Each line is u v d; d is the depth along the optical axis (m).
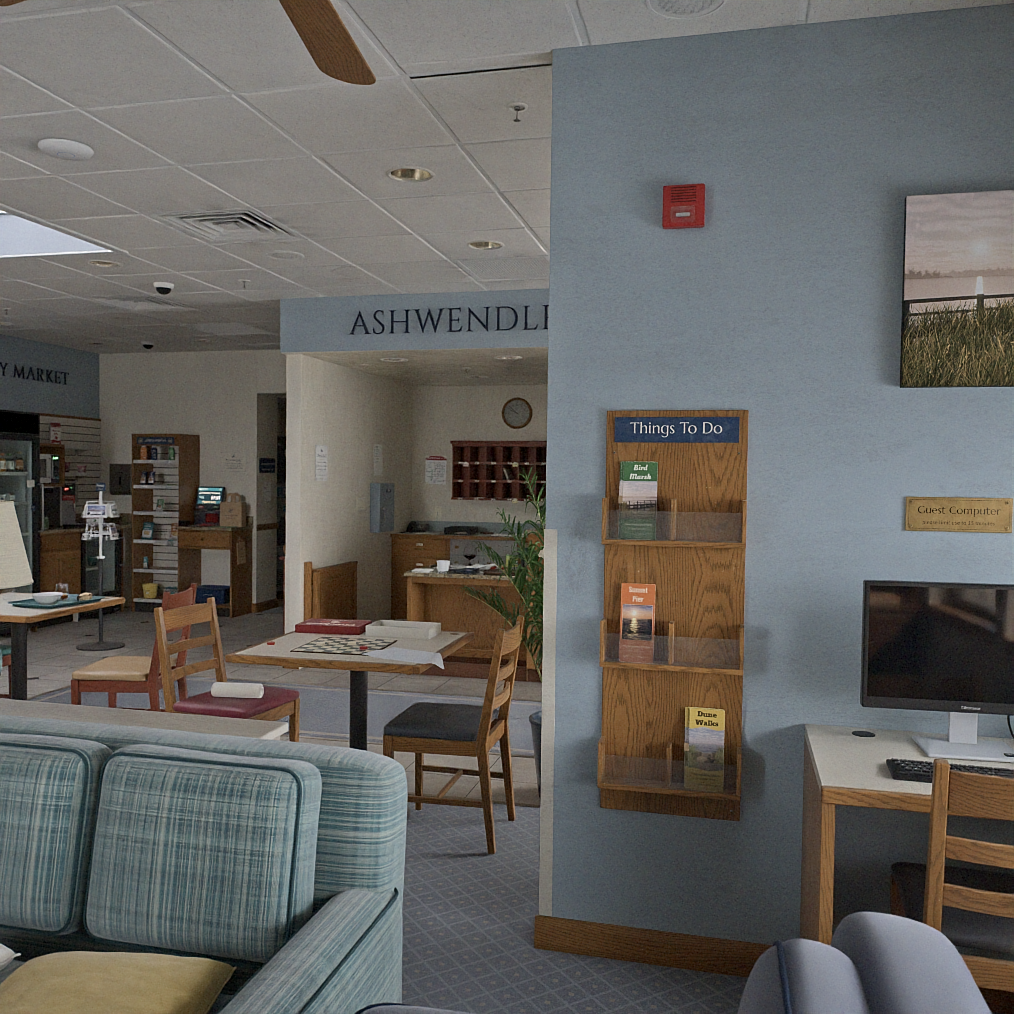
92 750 2.011
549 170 3.879
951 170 2.534
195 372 9.825
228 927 1.818
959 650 2.381
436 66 2.908
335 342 6.691
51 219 4.751
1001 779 1.894
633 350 2.756
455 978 2.689
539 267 5.694
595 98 2.762
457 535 8.561
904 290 2.536
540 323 6.324
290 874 1.839
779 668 2.680
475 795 4.237
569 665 2.830
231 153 3.723
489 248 5.220
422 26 2.651
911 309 2.533
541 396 8.931
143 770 1.924
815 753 2.374
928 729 2.588
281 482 10.525
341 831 1.919
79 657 7.269
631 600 2.739
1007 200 2.468
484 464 8.998
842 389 2.617
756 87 2.650
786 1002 1.059
